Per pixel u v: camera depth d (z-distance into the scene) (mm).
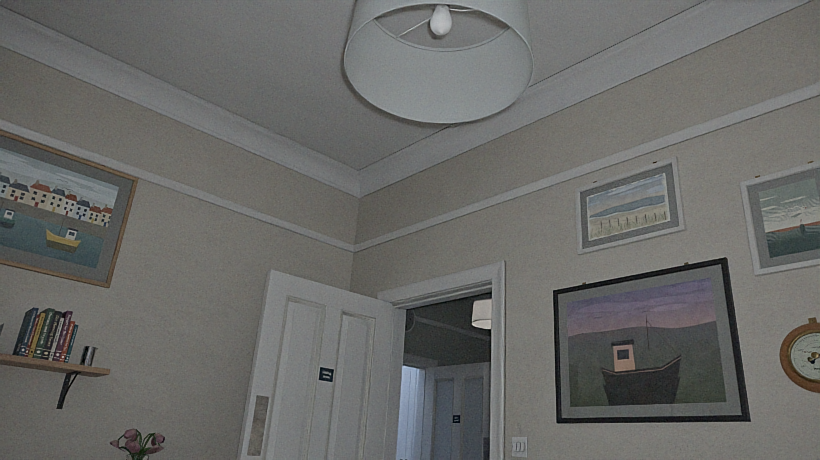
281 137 3816
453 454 5304
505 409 2804
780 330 2058
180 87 3379
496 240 3181
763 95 2355
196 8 2772
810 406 1928
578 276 2731
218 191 3539
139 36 2985
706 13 2567
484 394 5269
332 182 4150
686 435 2179
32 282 2765
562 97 3113
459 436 5320
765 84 2362
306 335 3198
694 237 2385
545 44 2856
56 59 3055
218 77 3267
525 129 3276
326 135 3774
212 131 3592
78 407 2775
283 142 3840
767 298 2120
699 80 2582
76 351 2824
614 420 2374
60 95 3046
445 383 5655
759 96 2365
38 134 2909
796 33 2333
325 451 3100
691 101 2580
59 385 2743
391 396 3522
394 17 2747
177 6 2768
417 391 6453
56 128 2996
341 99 3392
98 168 3076
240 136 3705
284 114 3575
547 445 2584
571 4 2605
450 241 3447
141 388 2985
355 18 1427
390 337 3642
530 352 2798
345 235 4138
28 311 2649
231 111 3580
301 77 3221
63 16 2880
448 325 6204
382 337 3534
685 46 2665
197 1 2729
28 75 2963
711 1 2528
